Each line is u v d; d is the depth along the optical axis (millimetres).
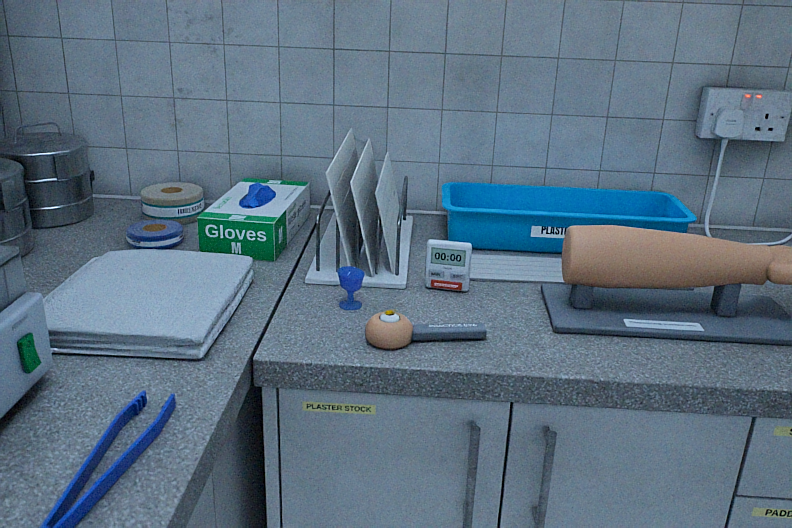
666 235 970
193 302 914
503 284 1111
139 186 1434
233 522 1012
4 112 1396
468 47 1301
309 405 944
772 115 1279
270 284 1082
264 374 885
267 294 1049
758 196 1368
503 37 1291
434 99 1338
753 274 969
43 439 718
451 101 1338
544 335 959
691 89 1304
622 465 950
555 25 1279
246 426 1059
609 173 1369
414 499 990
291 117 1366
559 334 963
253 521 1140
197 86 1355
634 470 952
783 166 1345
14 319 727
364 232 1076
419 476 976
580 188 1346
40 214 1260
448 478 974
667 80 1301
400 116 1353
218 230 1158
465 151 1370
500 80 1319
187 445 716
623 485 961
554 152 1361
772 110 1276
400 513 1000
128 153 1411
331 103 1352
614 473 955
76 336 869
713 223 1392
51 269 1107
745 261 963
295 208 1271
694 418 918
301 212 1317
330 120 1364
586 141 1350
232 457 987
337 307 1017
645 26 1270
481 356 901
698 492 958
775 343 952
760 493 953
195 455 702
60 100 1381
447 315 1005
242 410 1030
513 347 925
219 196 1432
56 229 1270
